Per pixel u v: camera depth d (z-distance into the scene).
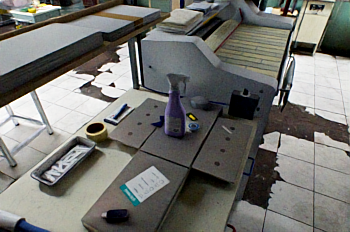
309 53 4.153
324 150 2.272
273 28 2.075
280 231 1.645
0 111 2.783
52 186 0.860
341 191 1.904
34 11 3.191
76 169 0.938
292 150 2.272
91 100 2.970
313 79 3.414
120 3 1.109
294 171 2.067
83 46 0.694
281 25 2.075
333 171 2.067
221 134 1.029
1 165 2.124
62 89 3.186
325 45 4.274
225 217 0.777
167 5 4.156
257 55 1.597
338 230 1.650
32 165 2.124
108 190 0.802
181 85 1.428
